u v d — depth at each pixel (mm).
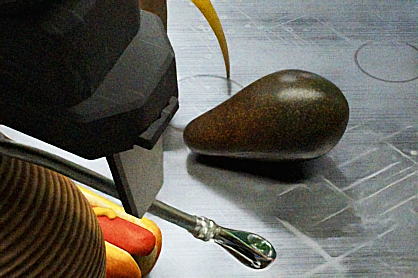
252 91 701
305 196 710
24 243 417
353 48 844
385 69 823
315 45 846
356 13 884
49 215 427
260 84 701
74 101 354
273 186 718
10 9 328
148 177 419
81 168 421
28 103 361
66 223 433
